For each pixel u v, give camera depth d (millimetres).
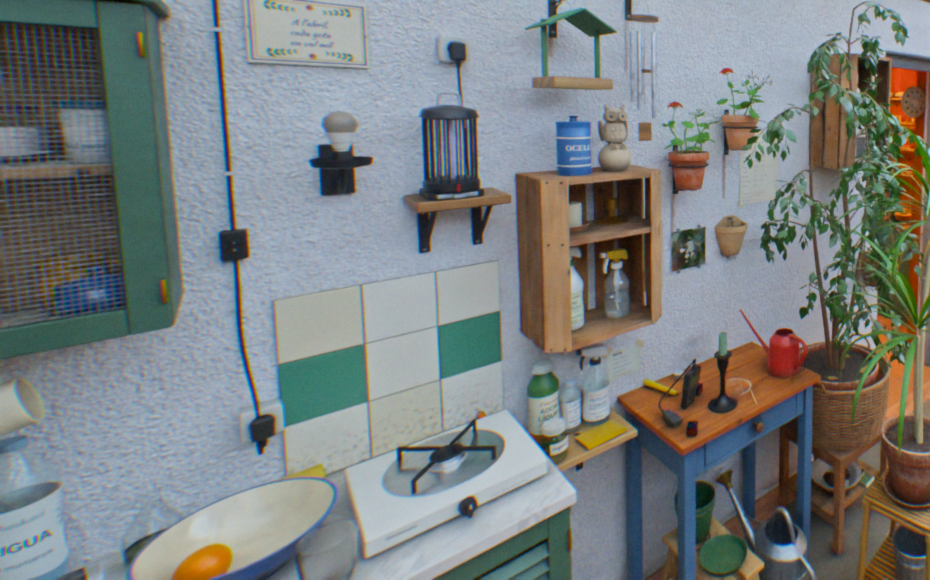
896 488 1736
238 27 1114
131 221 877
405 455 1258
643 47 1713
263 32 1135
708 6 1974
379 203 1309
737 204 2144
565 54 1608
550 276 1427
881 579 1797
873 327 1926
